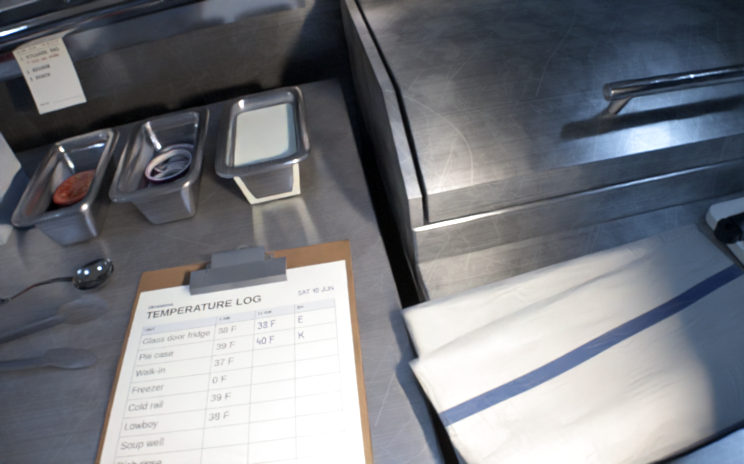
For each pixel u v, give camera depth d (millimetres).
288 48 837
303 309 469
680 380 320
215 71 836
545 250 471
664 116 454
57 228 545
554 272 444
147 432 390
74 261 554
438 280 458
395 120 444
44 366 450
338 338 442
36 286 509
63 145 628
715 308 393
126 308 495
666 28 510
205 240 557
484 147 440
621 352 376
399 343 438
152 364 438
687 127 452
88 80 793
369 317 461
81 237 567
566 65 465
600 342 385
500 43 505
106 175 609
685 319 390
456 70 469
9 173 624
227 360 435
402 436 377
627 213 491
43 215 517
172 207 564
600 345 384
